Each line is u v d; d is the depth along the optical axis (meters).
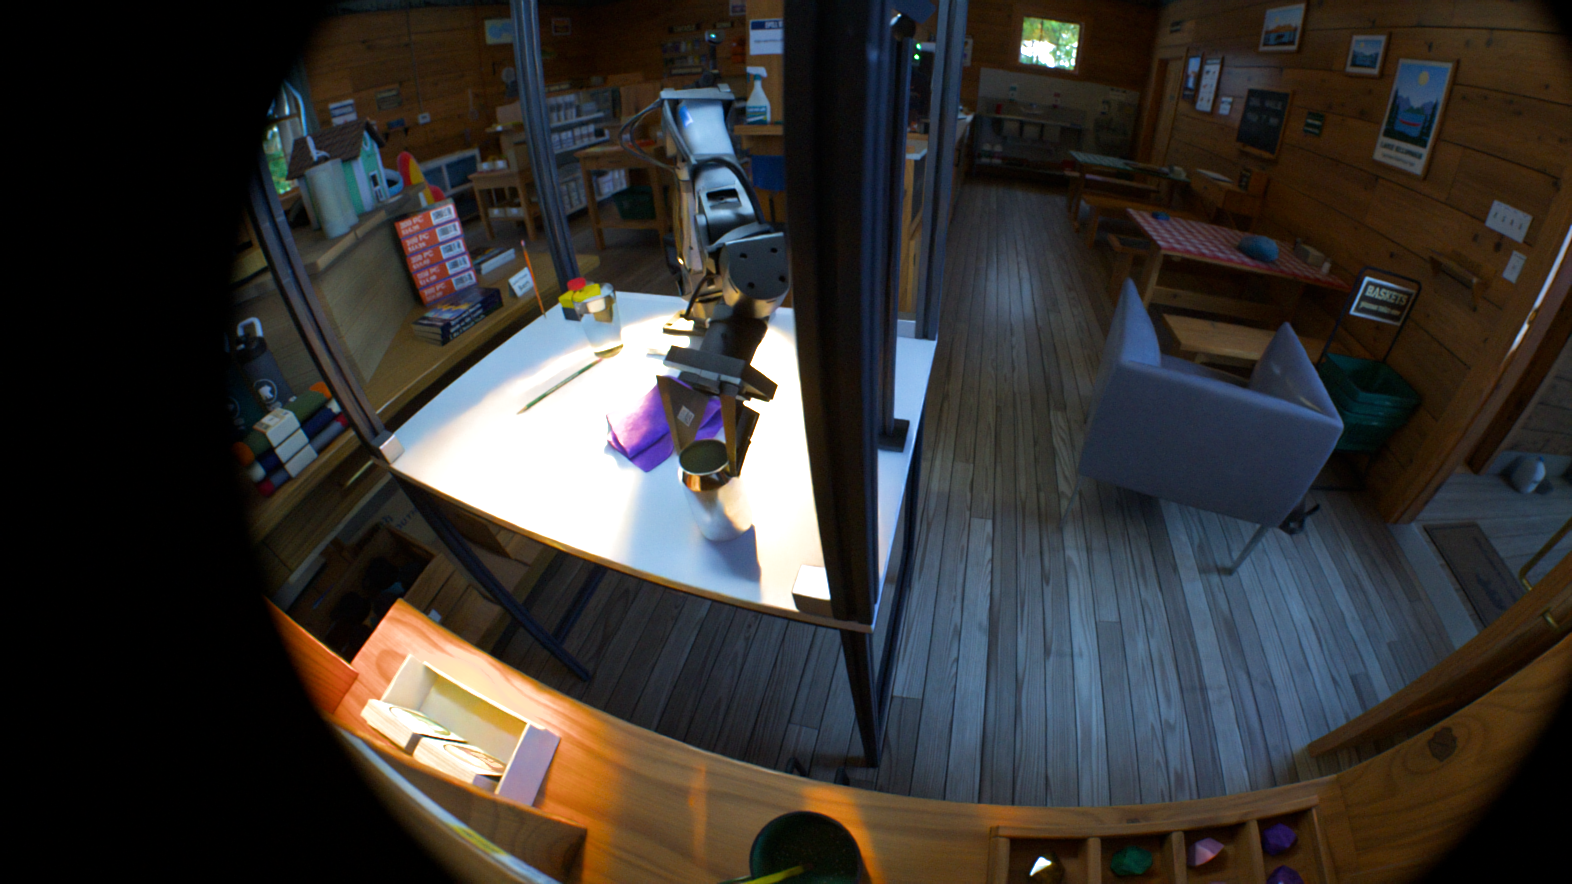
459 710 0.307
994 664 1.205
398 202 0.840
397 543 0.908
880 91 0.207
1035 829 0.304
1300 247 2.354
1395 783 0.255
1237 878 0.259
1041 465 1.901
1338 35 2.015
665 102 0.480
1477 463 1.892
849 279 0.235
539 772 0.287
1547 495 1.707
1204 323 2.126
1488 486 1.810
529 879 0.084
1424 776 0.229
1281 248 2.486
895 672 1.166
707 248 0.427
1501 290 1.156
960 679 1.162
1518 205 1.047
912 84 2.641
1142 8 5.281
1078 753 0.988
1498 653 0.545
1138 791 0.891
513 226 4.116
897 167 0.462
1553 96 0.799
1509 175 1.071
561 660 0.893
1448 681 0.597
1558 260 0.887
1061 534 1.613
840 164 0.204
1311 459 1.125
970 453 1.932
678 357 0.440
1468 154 1.266
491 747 0.291
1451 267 1.323
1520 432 1.704
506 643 0.991
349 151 0.663
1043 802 0.882
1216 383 1.178
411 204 0.977
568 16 5.234
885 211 0.489
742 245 0.401
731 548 0.493
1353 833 0.269
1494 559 1.376
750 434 0.475
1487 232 1.213
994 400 2.242
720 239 0.446
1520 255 1.055
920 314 0.875
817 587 0.431
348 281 0.622
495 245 3.631
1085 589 1.426
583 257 1.248
